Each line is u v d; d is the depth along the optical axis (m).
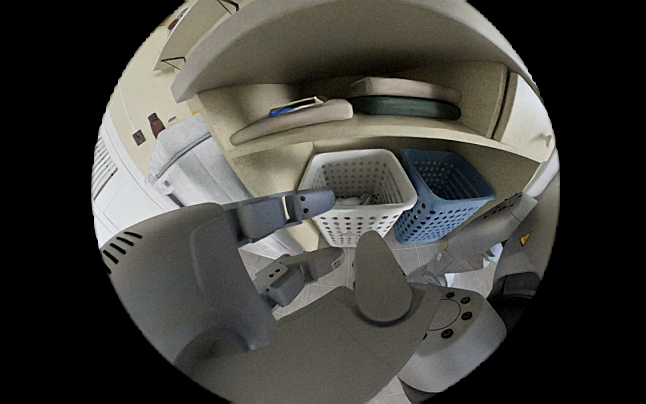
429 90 0.114
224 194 0.232
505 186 0.173
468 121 0.108
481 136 0.085
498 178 0.209
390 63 0.197
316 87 0.470
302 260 0.083
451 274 0.189
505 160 0.162
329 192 0.093
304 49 0.109
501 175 0.192
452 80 0.105
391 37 0.072
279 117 0.153
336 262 0.091
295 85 0.440
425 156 0.519
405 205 0.300
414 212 0.434
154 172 0.134
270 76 0.199
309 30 0.063
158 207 0.365
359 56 0.162
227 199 0.240
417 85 0.114
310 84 0.460
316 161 0.614
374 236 0.053
